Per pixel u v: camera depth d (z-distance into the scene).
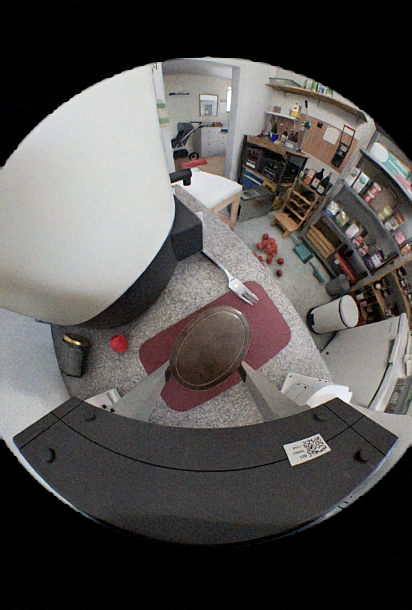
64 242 0.056
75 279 0.084
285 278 1.245
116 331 0.243
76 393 0.194
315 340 1.074
